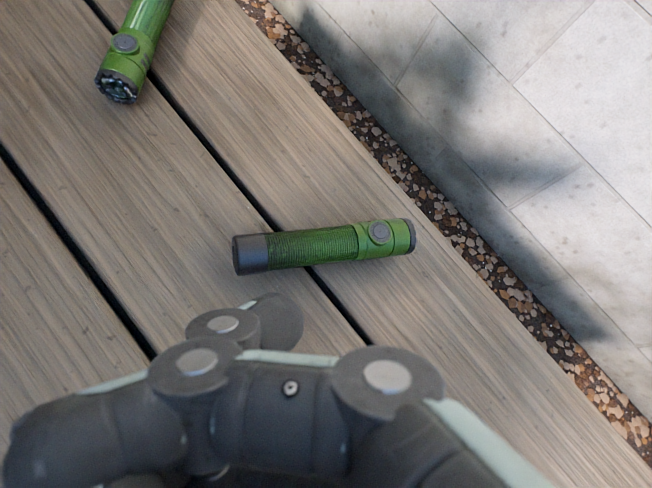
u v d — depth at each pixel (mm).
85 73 260
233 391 77
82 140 242
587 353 956
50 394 191
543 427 254
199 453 80
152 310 217
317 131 293
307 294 245
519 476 56
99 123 250
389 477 60
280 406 74
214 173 258
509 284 968
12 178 224
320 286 261
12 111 238
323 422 72
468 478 55
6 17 259
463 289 276
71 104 249
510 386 259
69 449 67
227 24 308
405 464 60
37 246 214
